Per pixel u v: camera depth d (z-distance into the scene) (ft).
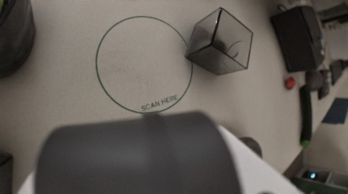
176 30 0.932
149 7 0.861
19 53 0.460
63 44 0.658
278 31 1.389
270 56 1.361
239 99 1.140
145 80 0.843
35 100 0.595
